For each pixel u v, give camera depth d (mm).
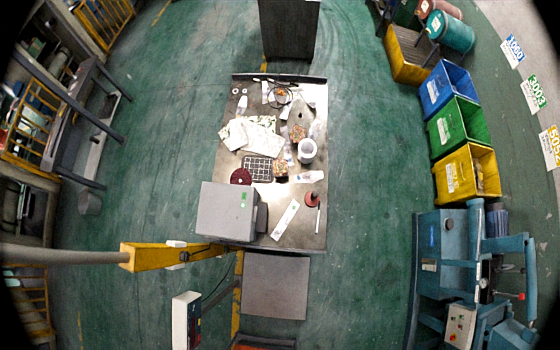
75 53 1923
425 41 1942
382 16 2017
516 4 546
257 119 1037
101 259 268
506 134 1049
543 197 623
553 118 492
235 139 1006
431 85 1705
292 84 1093
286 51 1988
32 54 929
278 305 1431
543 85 538
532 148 747
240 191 755
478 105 1327
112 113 1836
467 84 1489
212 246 880
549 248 496
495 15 855
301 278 1488
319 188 936
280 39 1837
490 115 1243
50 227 1584
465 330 721
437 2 1300
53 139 1066
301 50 1956
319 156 978
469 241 1078
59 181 1759
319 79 1085
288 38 1817
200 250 706
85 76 1246
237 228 718
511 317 564
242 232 714
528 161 797
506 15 718
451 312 907
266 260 1530
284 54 2032
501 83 1028
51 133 1090
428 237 1384
